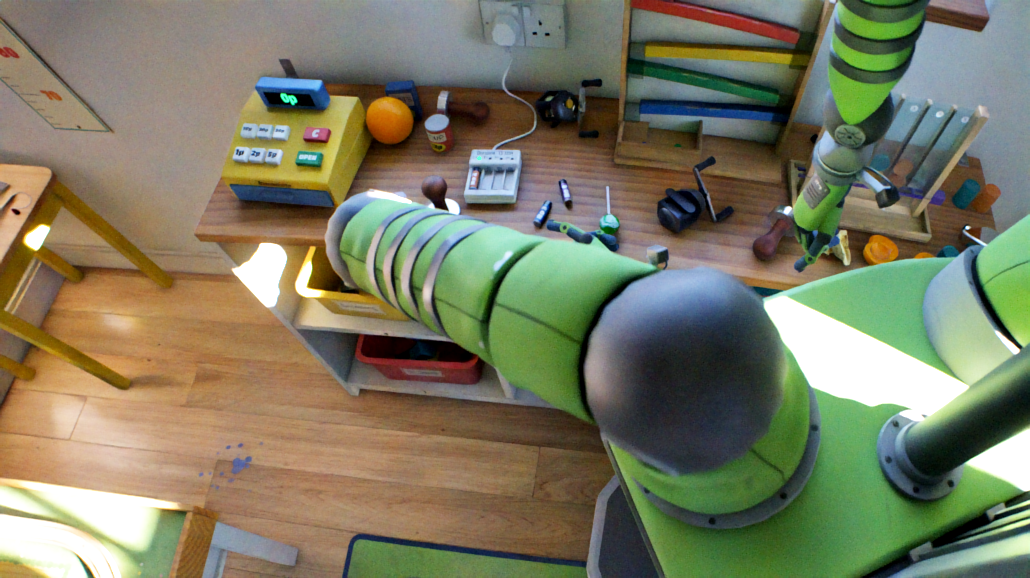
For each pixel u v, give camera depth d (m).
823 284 0.585
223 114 1.137
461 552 1.511
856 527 0.504
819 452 0.524
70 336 1.654
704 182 0.986
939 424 0.453
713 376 0.288
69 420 1.563
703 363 0.288
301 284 1.139
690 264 0.927
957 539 0.501
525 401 1.568
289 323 1.232
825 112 0.574
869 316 0.575
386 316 1.231
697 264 0.928
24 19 0.936
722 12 0.772
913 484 0.512
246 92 1.080
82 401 1.585
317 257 1.180
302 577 1.467
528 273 0.347
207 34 0.953
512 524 1.547
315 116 0.882
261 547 1.307
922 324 0.576
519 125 1.011
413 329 1.250
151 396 1.604
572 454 1.619
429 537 1.523
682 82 0.874
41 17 0.931
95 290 1.713
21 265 1.241
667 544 0.492
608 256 0.345
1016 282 0.490
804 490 0.512
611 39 0.946
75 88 1.078
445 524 1.536
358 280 0.518
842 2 0.439
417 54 0.993
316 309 1.255
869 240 0.943
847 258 0.939
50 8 0.914
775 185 0.994
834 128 0.574
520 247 0.371
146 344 1.659
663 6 0.751
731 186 0.987
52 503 1.031
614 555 1.272
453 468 1.587
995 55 0.872
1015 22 0.814
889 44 0.450
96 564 0.988
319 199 0.904
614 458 0.539
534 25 0.898
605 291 0.333
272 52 0.989
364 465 1.575
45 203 1.277
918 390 0.551
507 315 0.348
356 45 0.975
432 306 0.409
